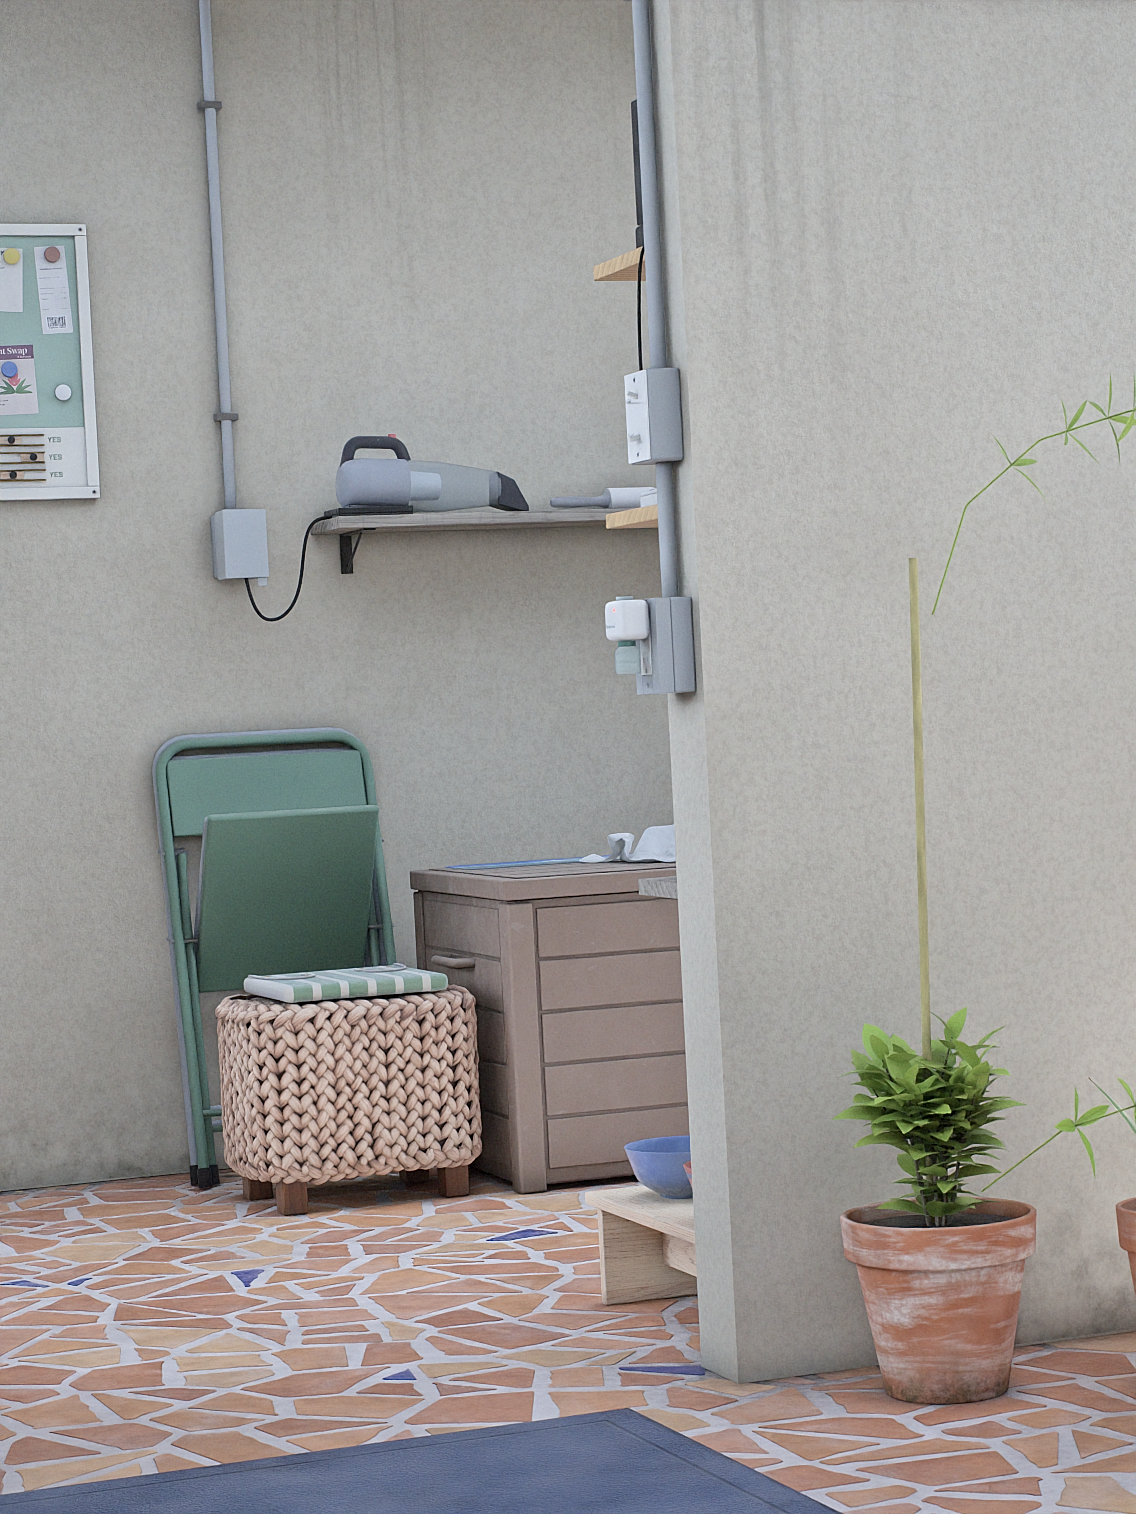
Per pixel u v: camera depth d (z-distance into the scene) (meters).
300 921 6.036
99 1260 5.152
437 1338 4.369
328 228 6.211
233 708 6.141
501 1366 4.165
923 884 3.880
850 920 4.039
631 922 5.692
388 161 6.254
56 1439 3.871
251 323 6.156
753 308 3.996
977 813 4.103
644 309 6.442
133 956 6.071
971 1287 3.785
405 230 6.266
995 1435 3.641
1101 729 4.166
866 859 4.047
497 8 6.334
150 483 6.086
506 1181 5.782
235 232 6.146
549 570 6.368
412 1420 3.870
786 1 4.013
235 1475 3.611
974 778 4.101
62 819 6.024
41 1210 5.718
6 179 5.992
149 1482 3.598
